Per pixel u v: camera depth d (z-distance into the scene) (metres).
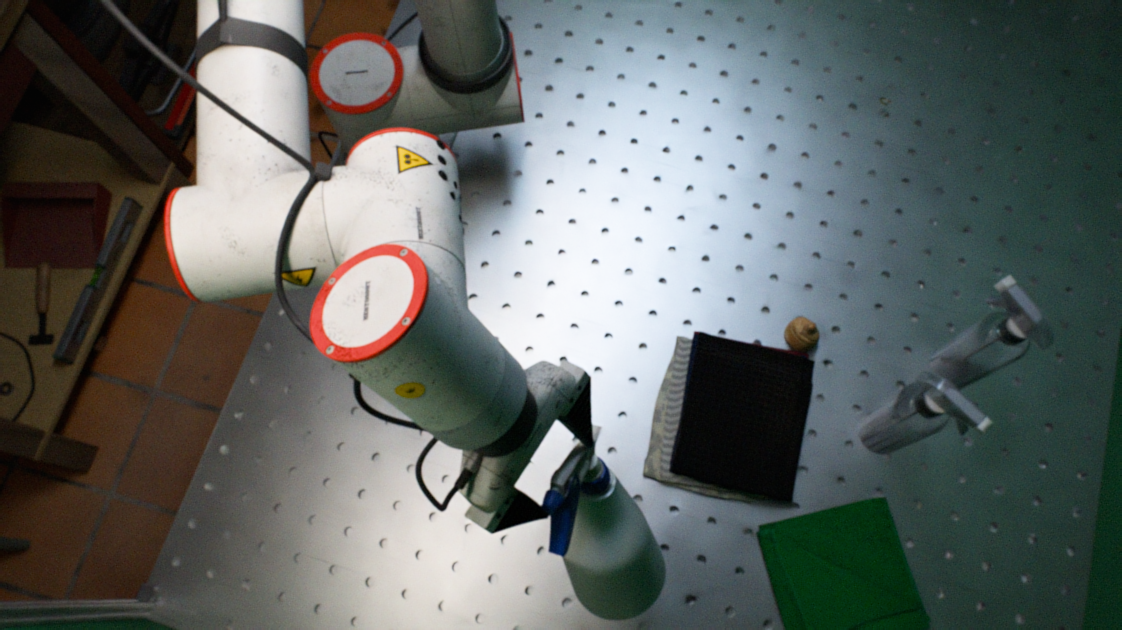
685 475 1.125
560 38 1.345
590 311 1.211
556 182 1.272
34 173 2.074
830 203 1.255
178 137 2.219
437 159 0.587
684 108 1.305
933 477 1.135
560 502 0.703
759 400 1.142
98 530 2.035
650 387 1.177
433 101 1.085
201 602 1.103
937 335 1.193
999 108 1.297
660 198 1.261
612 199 1.270
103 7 2.239
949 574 1.099
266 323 1.213
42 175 2.072
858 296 1.212
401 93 1.078
